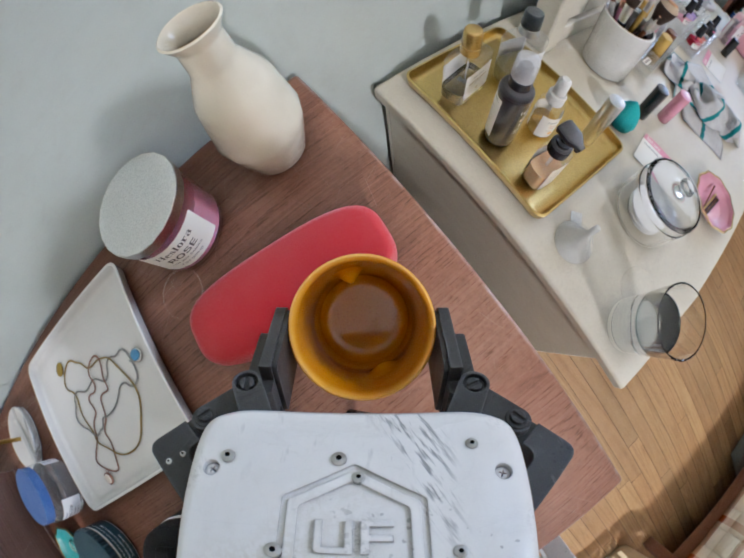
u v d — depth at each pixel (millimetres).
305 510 82
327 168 293
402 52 395
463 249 638
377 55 375
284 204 292
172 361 285
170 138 285
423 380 268
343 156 293
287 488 86
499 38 400
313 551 72
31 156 171
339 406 270
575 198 373
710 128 361
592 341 355
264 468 91
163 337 288
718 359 1002
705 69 378
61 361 293
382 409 268
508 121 326
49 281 283
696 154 365
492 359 265
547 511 245
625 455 1007
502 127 340
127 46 172
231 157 241
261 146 233
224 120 200
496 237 462
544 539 242
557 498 246
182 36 154
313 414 107
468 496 85
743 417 945
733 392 971
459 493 86
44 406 281
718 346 1008
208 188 301
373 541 74
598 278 361
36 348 303
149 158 223
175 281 293
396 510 83
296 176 294
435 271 276
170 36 147
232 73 177
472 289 272
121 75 189
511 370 263
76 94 169
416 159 520
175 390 272
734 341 999
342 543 75
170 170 220
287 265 242
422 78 400
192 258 272
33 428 285
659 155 369
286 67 308
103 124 212
